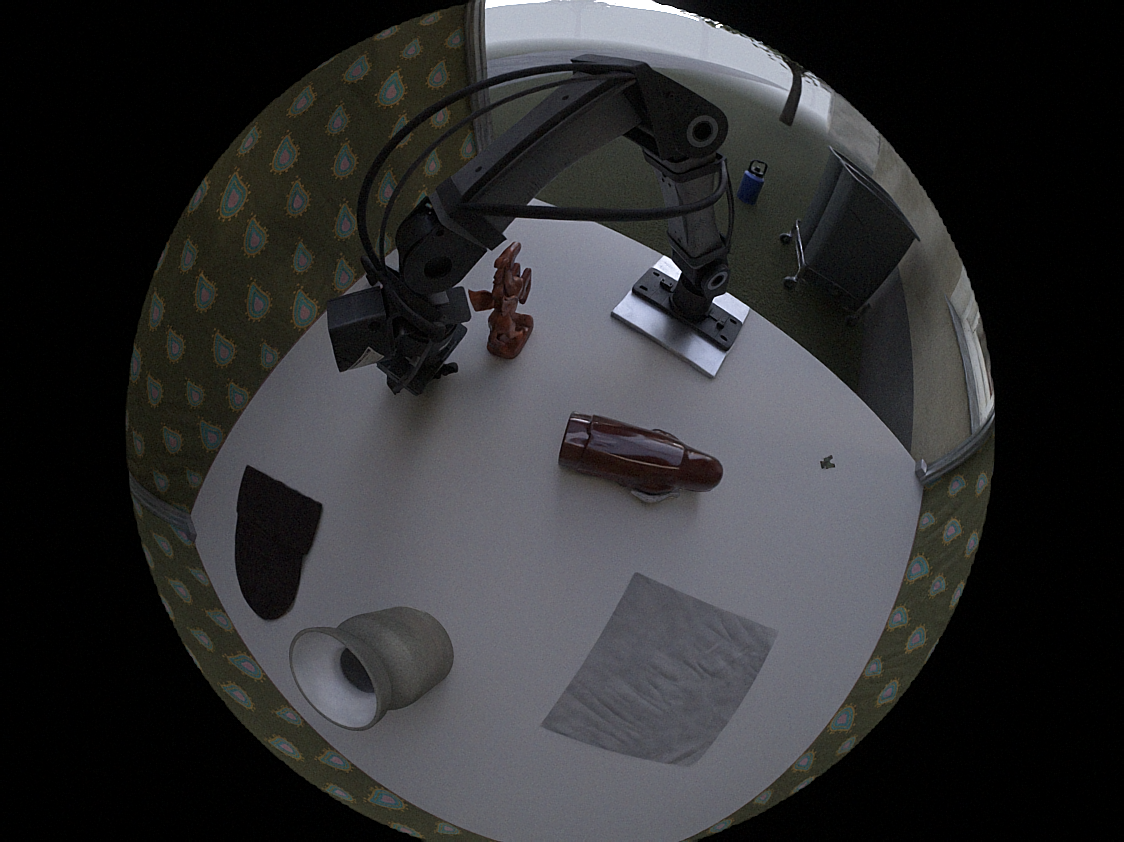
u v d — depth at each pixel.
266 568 0.381
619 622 0.398
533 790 0.292
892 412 0.939
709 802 0.251
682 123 0.192
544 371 0.526
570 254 0.621
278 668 0.331
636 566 0.427
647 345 0.546
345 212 0.472
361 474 0.464
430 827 0.181
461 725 0.337
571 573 0.424
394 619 0.311
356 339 0.283
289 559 0.392
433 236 0.229
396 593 0.406
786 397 0.519
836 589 0.398
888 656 0.276
